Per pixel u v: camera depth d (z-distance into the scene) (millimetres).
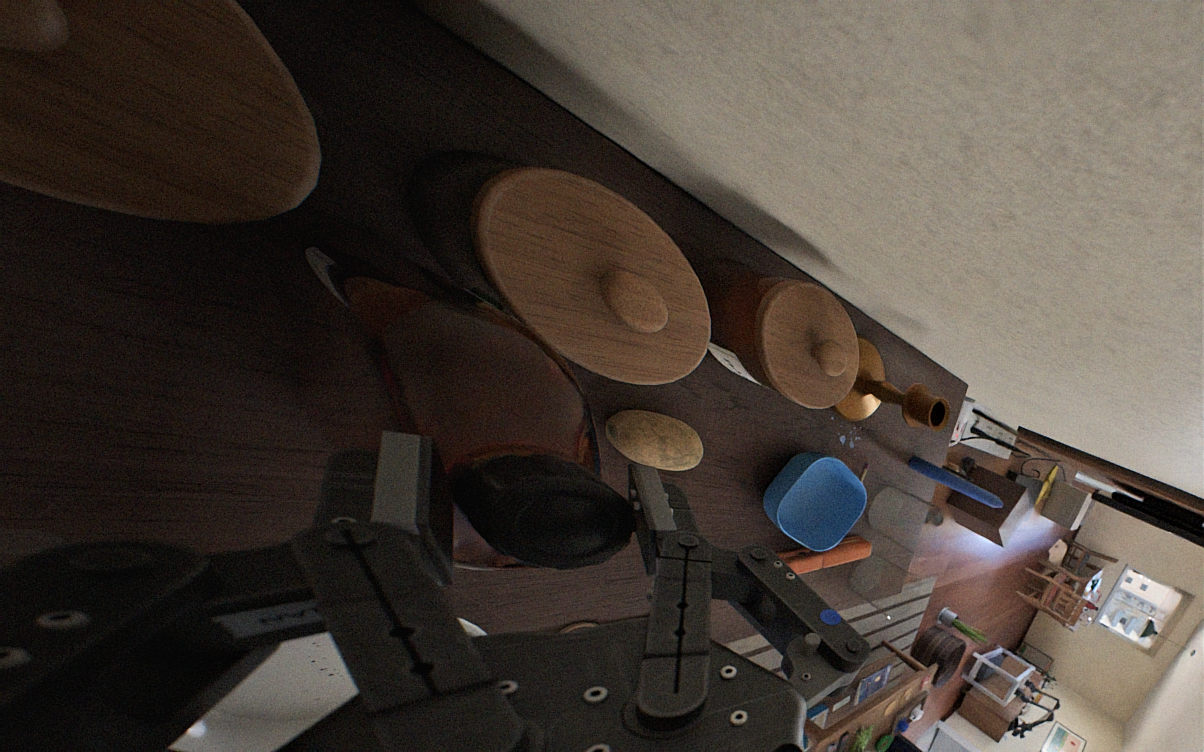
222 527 164
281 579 66
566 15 114
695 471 309
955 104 87
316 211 149
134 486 146
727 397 302
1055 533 5013
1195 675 4352
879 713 1876
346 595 66
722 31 95
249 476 163
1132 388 245
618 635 86
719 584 120
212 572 61
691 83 121
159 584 56
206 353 145
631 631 89
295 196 107
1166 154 78
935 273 193
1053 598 4765
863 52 84
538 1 113
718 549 123
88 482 140
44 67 82
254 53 95
